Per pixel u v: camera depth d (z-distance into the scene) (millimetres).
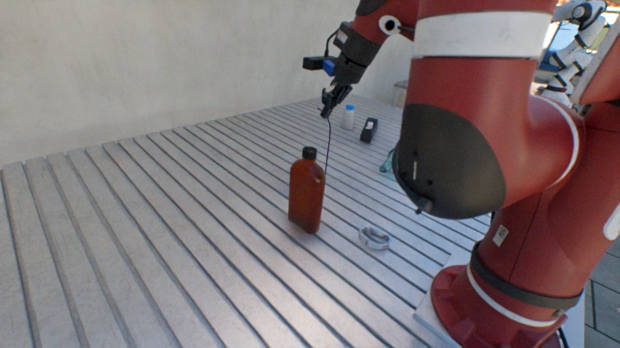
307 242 625
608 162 293
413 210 768
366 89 2668
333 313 483
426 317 476
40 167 786
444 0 214
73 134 1075
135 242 580
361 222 703
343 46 602
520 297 380
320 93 2149
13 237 575
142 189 740
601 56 224
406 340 453
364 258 599
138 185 754
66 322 430
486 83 216
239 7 1371
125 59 1103
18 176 740
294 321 464
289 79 1835
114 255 547
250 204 732
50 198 676
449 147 244
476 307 437
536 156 264
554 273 355
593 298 1653
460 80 221
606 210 308
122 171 826
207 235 617
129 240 584
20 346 396
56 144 1048
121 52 1083
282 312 476
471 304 446
